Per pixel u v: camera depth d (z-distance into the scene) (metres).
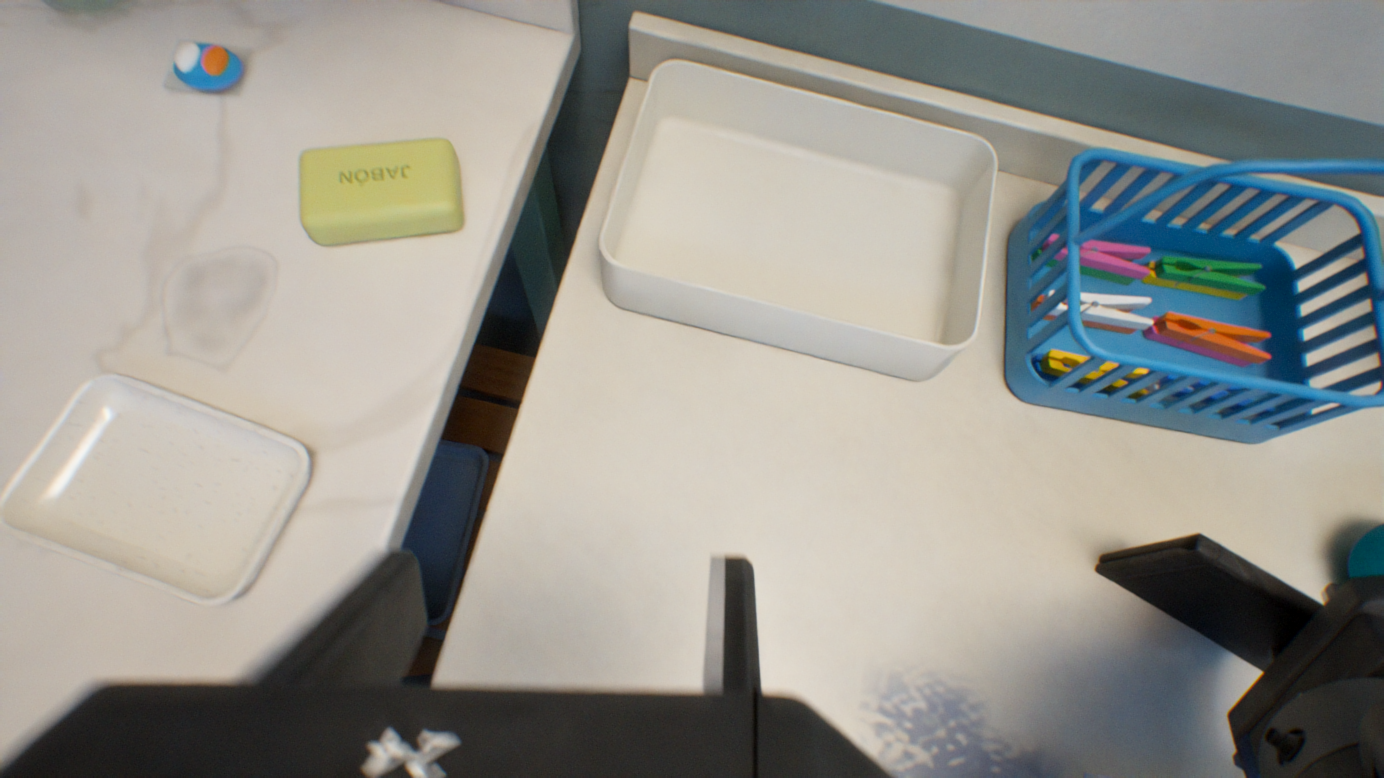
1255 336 0.513
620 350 0.492
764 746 0.087
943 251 0.536
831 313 0.512
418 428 0.434
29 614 0.386
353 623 0.133
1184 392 0.495
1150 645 0.464
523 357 1.064
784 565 0.458
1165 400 0.513
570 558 0.448
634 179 0.513
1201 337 0.508
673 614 0.443
